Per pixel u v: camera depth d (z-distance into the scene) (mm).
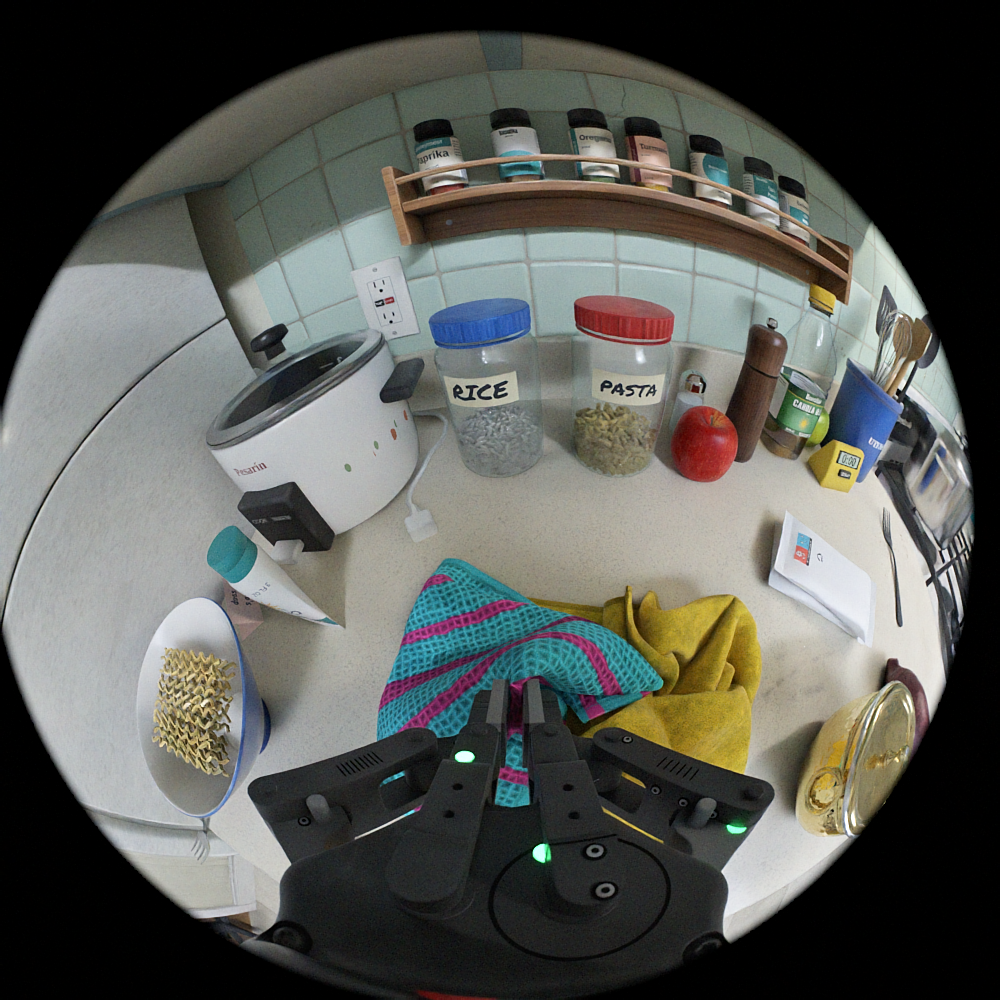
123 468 159
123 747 84
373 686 208
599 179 149
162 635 167
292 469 218
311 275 283
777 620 171
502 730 87
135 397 159
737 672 147
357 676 215
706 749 119
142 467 185
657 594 217
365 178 180
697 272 232
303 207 197
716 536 235
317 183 172
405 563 277
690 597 208
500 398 246
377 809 56
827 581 147
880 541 155
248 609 255
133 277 89
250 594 166
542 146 145
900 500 162
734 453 233
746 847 61
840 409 207
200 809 73
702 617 165
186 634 182
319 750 175
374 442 256
